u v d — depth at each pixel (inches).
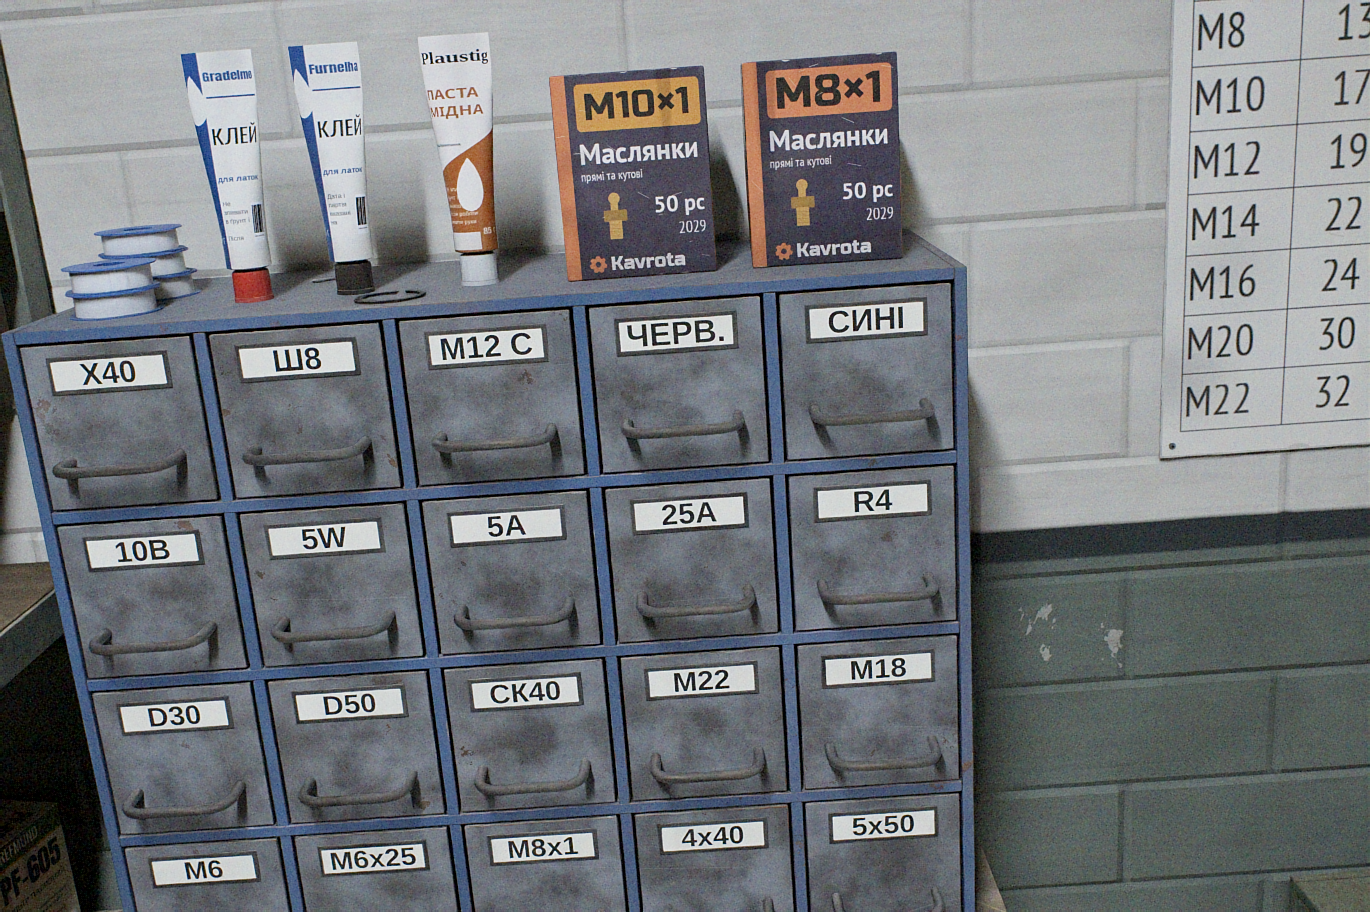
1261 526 43.64
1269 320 41.56
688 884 36.87
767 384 33.26
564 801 36.14
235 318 32.49
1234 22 39.15
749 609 34.67
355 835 36.37
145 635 34.72
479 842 36.46
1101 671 45.04
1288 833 46.78
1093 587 44.20
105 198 40.52
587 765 35.46
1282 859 47.05
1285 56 39.42
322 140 34.03
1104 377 42.27
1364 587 44.28
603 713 35.44
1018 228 40.98
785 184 33.81
